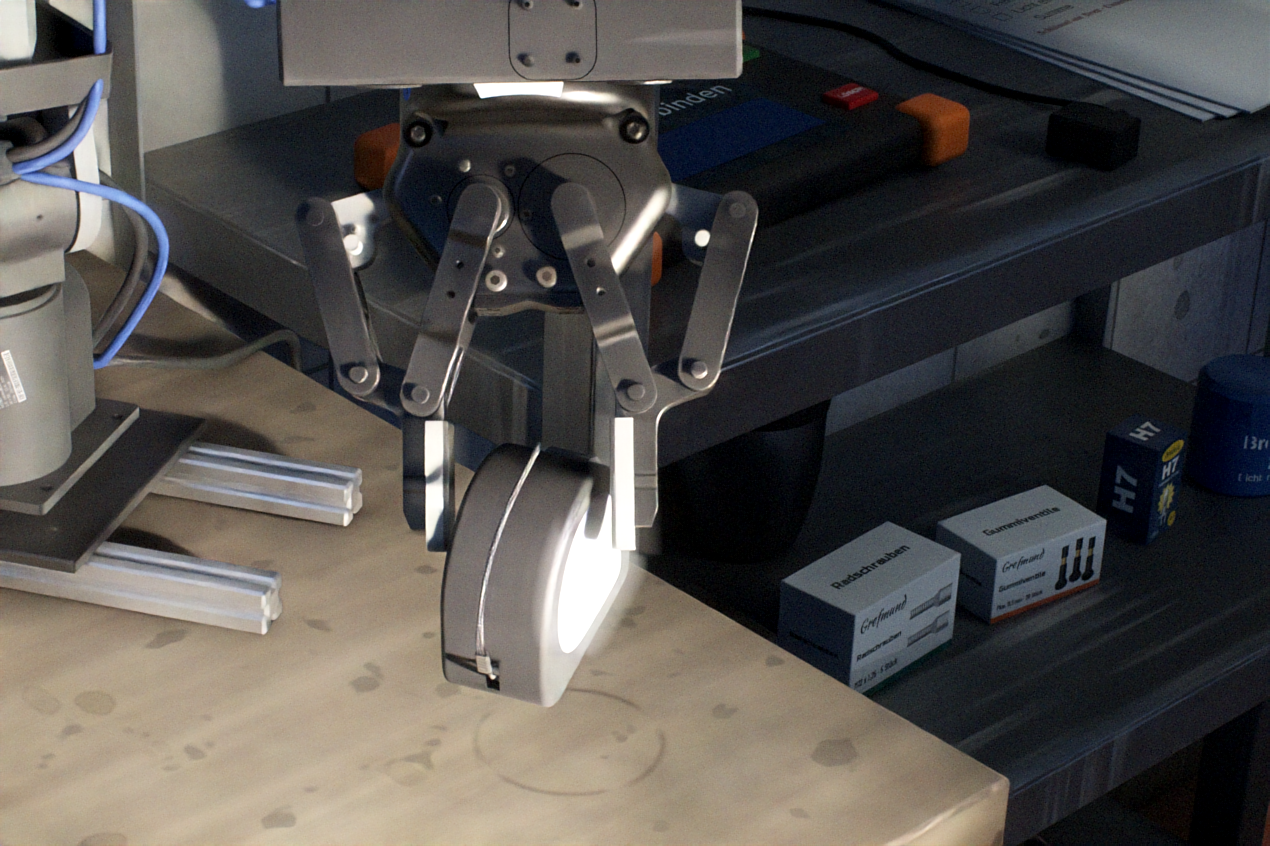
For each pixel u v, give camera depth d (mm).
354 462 1320
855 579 1799
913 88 1728
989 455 2106
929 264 1497
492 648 829
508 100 809
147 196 1564
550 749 1117
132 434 1278
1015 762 1749
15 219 1175
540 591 815
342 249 831
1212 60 1771
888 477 2070
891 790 1102
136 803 1074
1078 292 1573
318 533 1260
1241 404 2030
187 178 1559
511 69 764
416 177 833
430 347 828
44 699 1135
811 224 1538
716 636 1197
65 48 1195
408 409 827
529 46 763
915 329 1481
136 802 1075
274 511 1270
